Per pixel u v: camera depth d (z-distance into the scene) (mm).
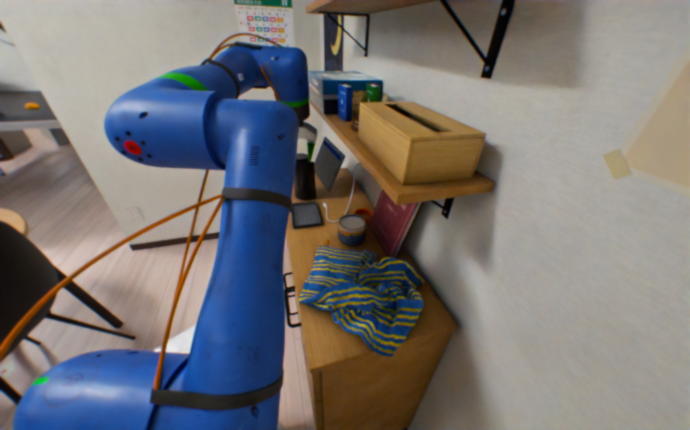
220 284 332
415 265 748
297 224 891
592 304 335
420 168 417
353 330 562
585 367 354
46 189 2611
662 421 284
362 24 909
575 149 329
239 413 298
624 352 309
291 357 1301
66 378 315
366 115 557
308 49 1531
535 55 360
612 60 283
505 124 420
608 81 289
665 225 261
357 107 754
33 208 2324
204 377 300
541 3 344
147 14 1262
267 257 353
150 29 1293
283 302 374
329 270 705
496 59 418
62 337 1353
